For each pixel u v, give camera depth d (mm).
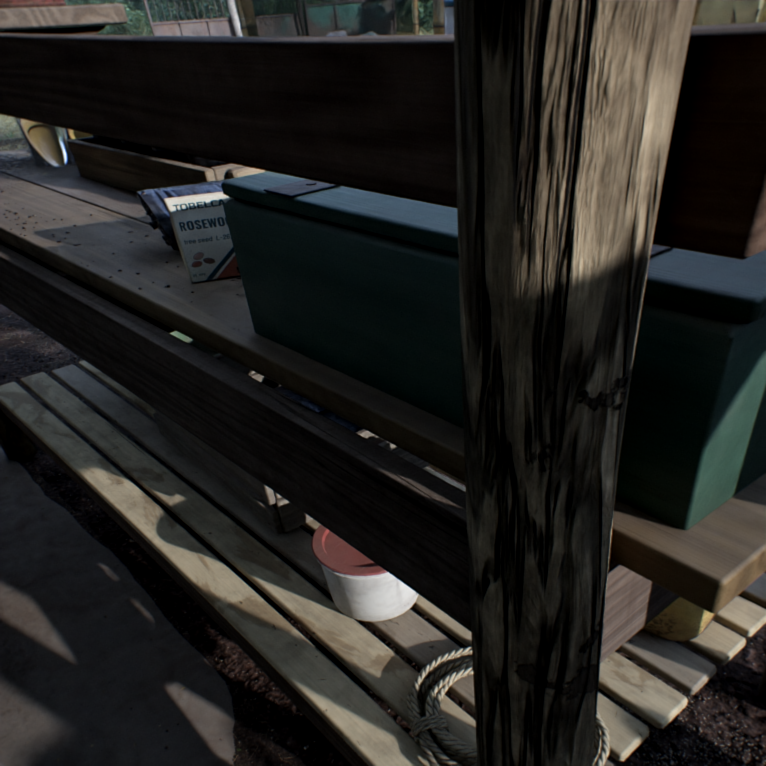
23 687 1147
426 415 471
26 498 1586
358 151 356
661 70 200
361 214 431
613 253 229
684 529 358
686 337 302
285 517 1066
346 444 493
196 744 1038
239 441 631
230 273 736
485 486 307
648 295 310
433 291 407
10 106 688
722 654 865
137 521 1151
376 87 326
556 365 254
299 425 521
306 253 486
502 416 277
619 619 440
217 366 615
